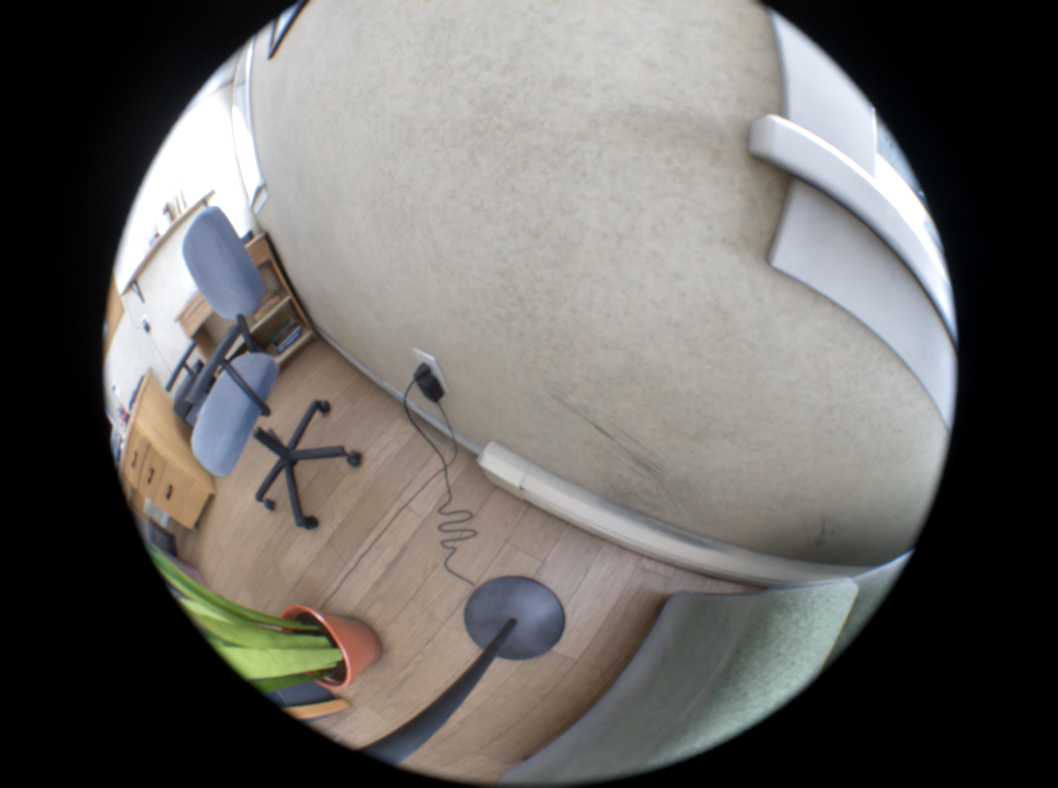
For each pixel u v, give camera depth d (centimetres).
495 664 38.7
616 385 28.6
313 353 129.7
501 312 30.8
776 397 17.2
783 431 18.5
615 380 28.2
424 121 16.9
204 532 38.7
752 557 37.0
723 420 22.8
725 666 9.4
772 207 9.6
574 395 34.3
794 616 7.5
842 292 8.1
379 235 33.2
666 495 40.0
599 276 20.9
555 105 12.3
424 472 82.1
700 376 21.4
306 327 135.0
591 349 27.1
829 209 6.1
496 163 17.8
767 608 12.3
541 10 6.0
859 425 11.0
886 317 5.4
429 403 79.0
